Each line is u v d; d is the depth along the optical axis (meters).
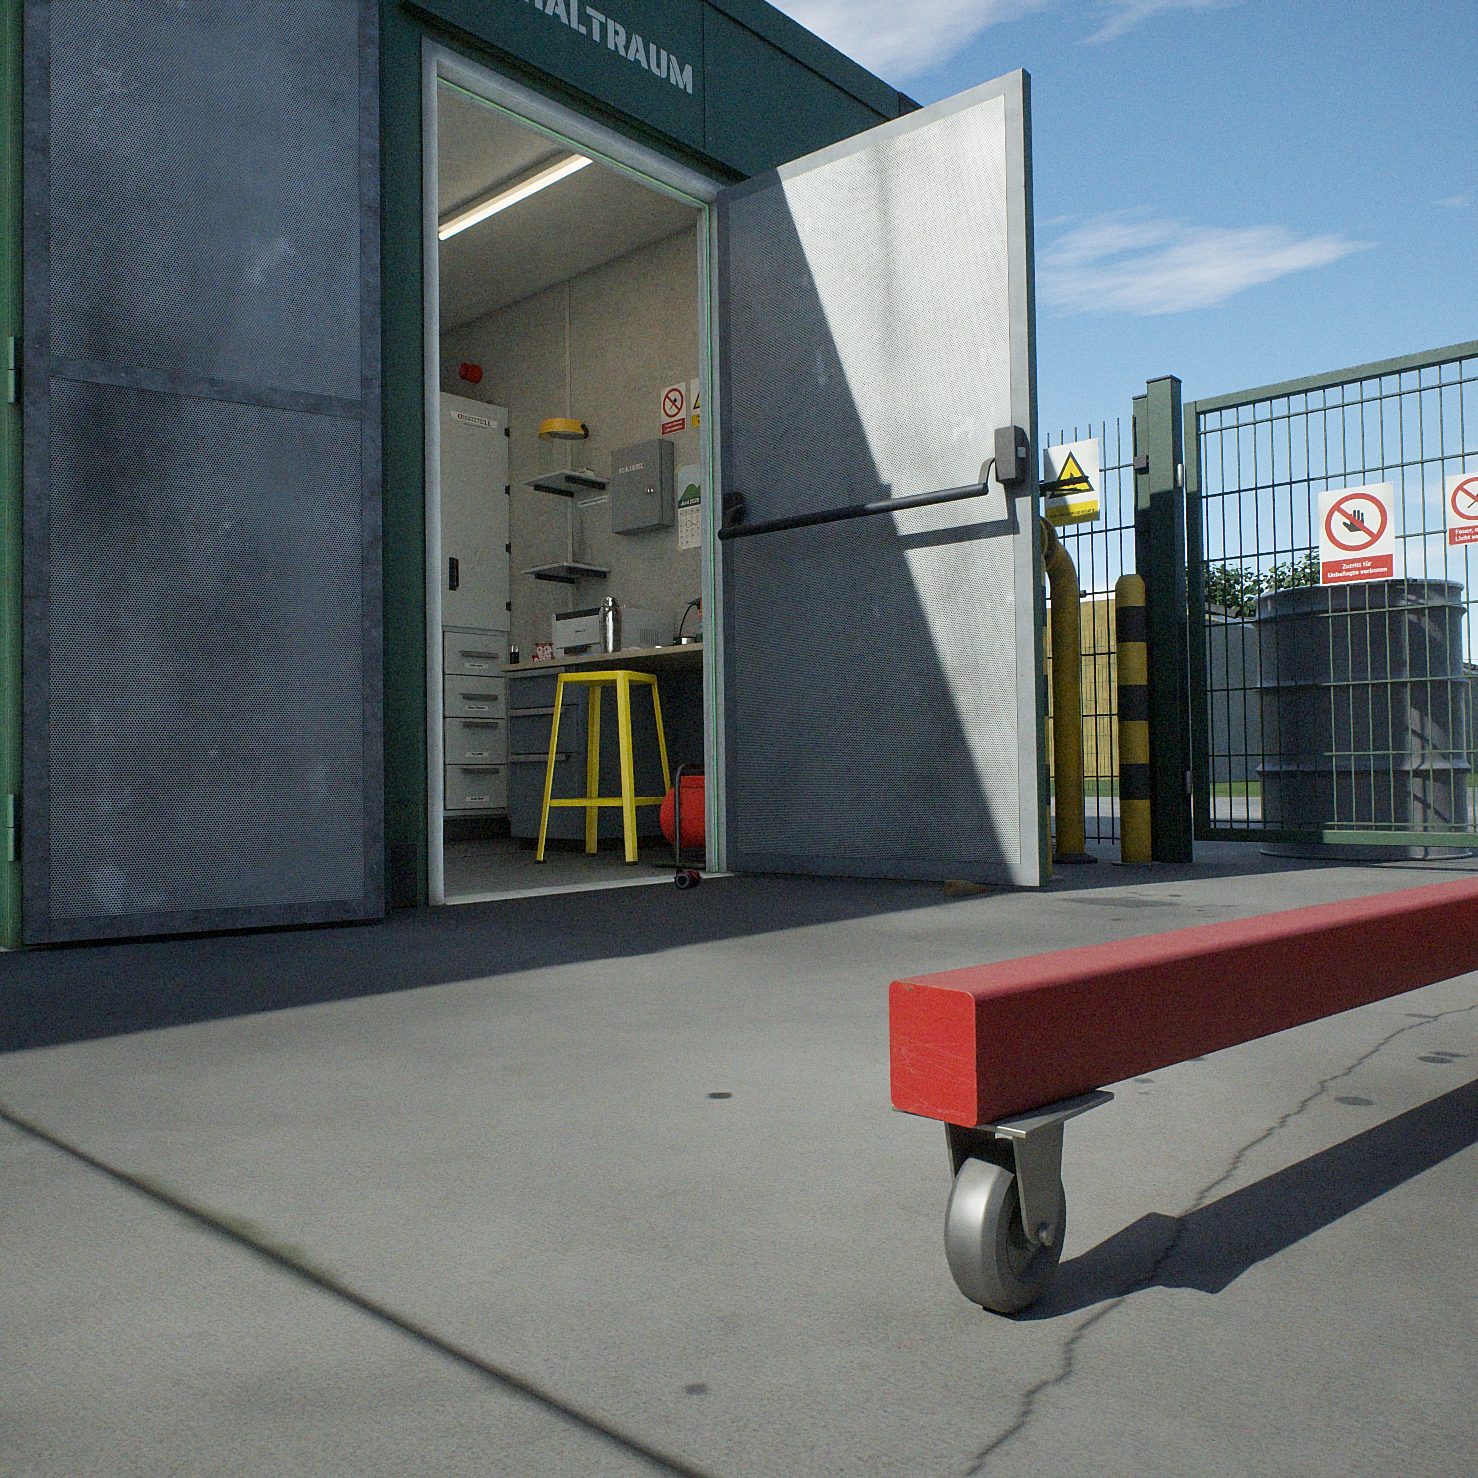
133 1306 0.706
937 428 3.159
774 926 2.405
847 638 3.328
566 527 5.744
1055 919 2.451
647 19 3.501
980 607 3.075
